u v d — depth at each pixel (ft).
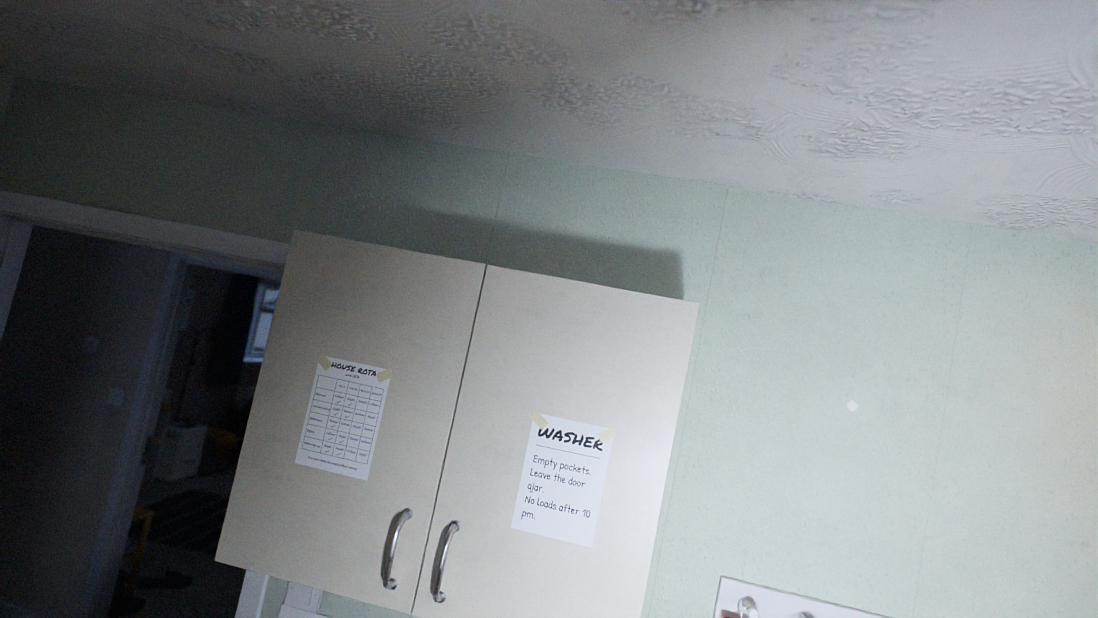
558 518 3.405
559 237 4.589
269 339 3.744
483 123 4.180
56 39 4.207
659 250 4.481
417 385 3.592
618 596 3.323
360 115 4.545
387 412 3.599
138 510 11.063
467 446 3.516
